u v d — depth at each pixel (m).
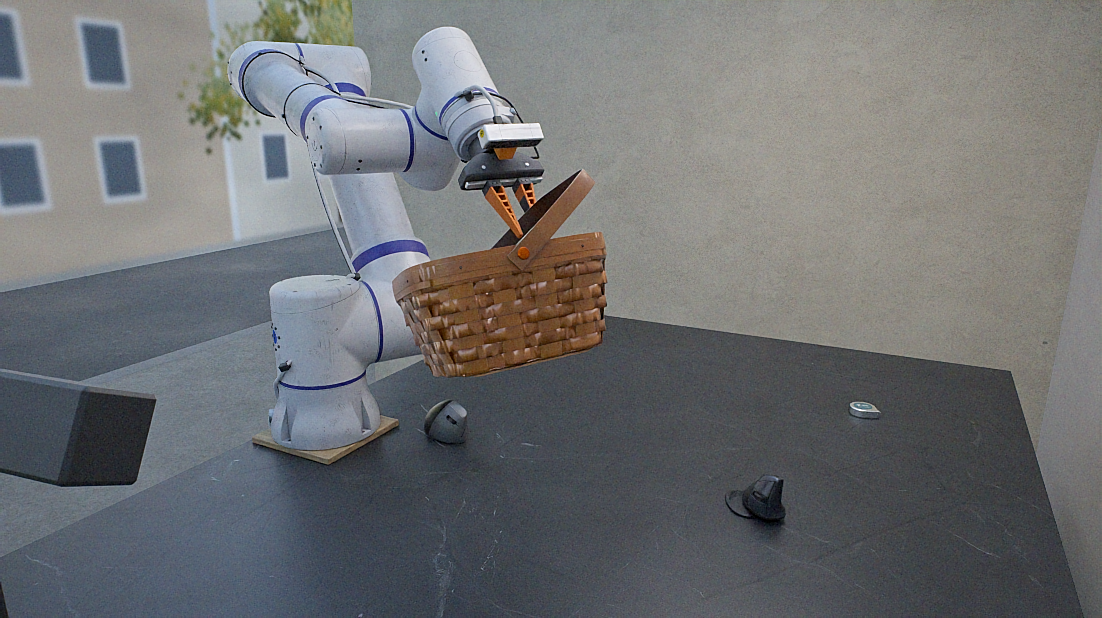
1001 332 2.104
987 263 2.079
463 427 1.321
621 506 1.115
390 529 1.051
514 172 1.023
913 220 2.138
